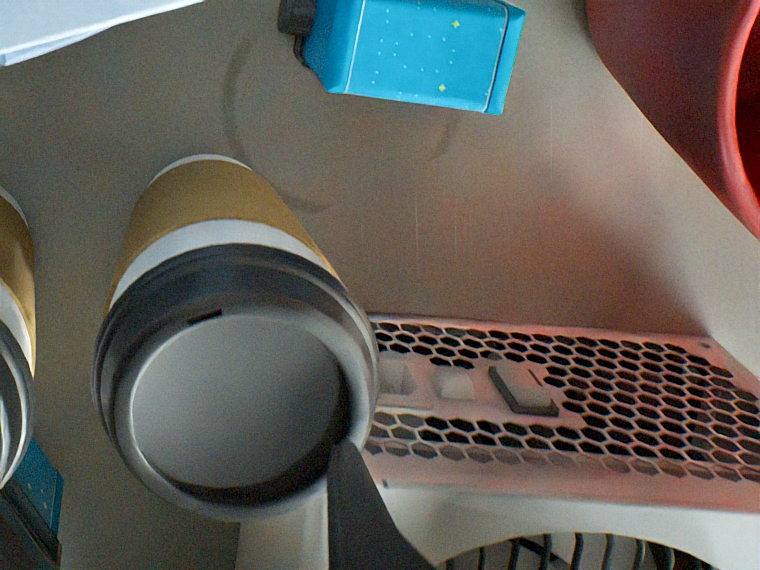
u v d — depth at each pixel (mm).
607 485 235
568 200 303
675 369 306
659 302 310
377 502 97
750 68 284
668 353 302
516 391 266
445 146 300
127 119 300
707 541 231
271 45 293
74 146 302
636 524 231
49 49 208
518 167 301
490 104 251
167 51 295
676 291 309
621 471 252
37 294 314
